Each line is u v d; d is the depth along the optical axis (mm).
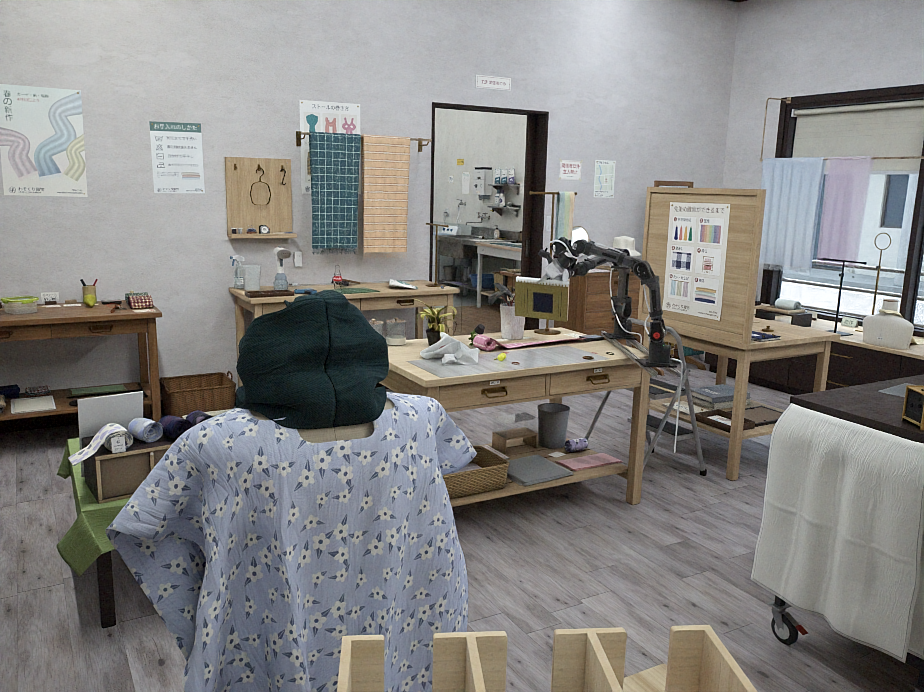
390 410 1181
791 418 2395
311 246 5256
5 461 4097
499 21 5626
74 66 4384
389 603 1154
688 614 2787
